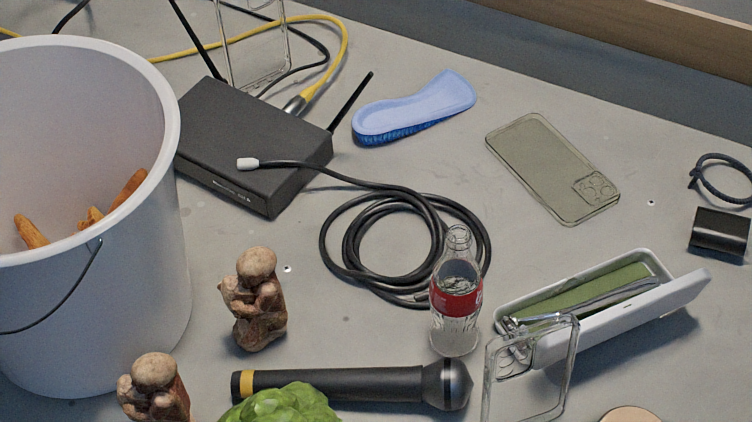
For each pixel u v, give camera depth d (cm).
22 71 103.0
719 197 117.3
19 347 97.2
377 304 112.0
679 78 131.0
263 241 118.0
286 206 121.2
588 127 127.8
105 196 115.5
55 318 93.3
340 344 108.9
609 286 111.9
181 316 108.1
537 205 120.1
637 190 121.0
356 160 125.5
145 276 96.7
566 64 138.2
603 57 134.4
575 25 132.1
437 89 132.1
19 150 108.8
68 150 110.7
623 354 107.0
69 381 102.5
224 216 120.6
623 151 125.0
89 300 93.1
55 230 117.5
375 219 118.9
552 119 128.9
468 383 101.2
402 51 137.8
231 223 119.9
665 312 106.7
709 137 126.1
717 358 106.3
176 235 100.9
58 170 112.3
